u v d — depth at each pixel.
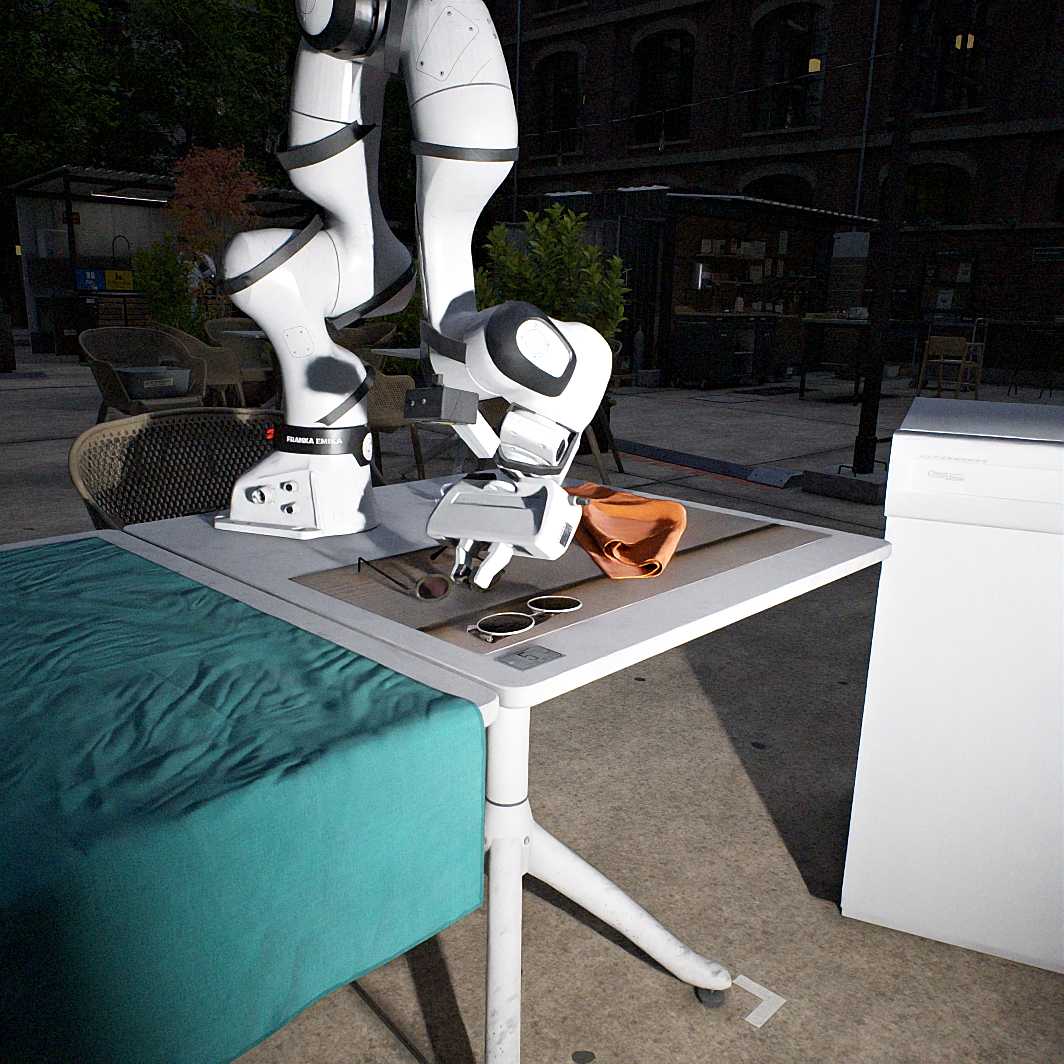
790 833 1.944
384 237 1.212
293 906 0.632
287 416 1.251
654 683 2.686
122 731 0.684
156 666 0.803
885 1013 1.457
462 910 0.757
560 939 1.605
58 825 0.564
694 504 1.507
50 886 0.513
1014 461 1.322
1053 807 1.429
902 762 1.507
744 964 1.556
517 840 1.355
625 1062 1.350
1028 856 1.460
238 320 7.833
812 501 5.221
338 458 1.247
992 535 1.382
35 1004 0.517
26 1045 0.518
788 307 13.582
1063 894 1.451
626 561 1.146
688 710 2.515
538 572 1.109
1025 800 1.444
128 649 0.839
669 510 1.362
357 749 0.663
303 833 0.627
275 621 0.919
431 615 0.950
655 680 2.707
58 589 0.998
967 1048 1.392
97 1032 0.549
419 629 0.910
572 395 1.042
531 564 1.141
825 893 1.750
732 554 1.211
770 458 6.626
